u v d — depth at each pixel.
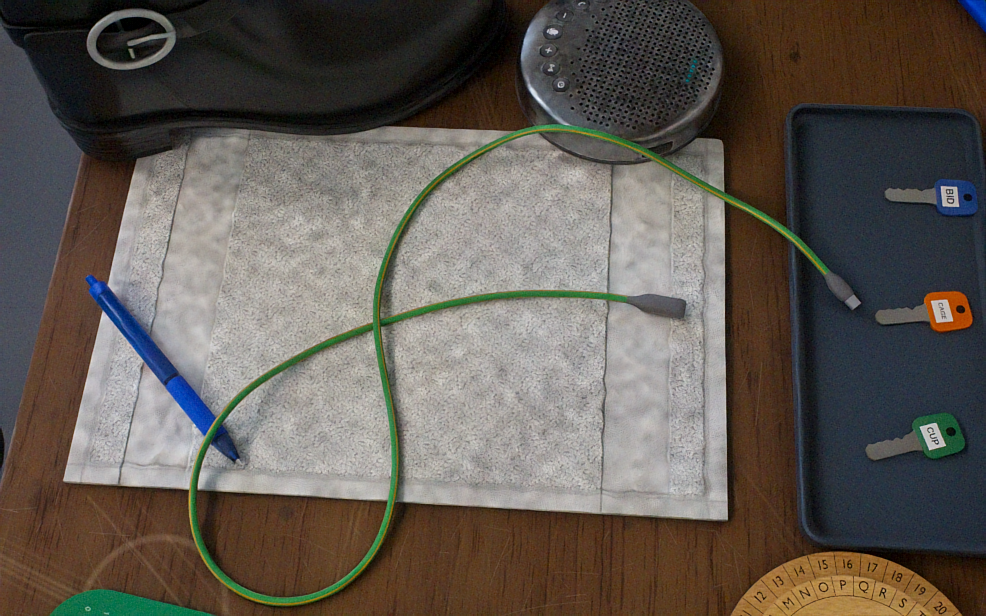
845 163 0.655
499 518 0.585
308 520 0.588
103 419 0.610
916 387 0.600
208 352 0.623
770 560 0.571
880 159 0.656
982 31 0.693
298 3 0.628
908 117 0.662
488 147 0.657
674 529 0.579
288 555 0.581
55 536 0.590
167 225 0.656
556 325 0.622
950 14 0.699
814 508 0.576
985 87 0.677
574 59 0.653
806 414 0.596
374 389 0.611
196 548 0.585
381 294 0.628
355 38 0.636
